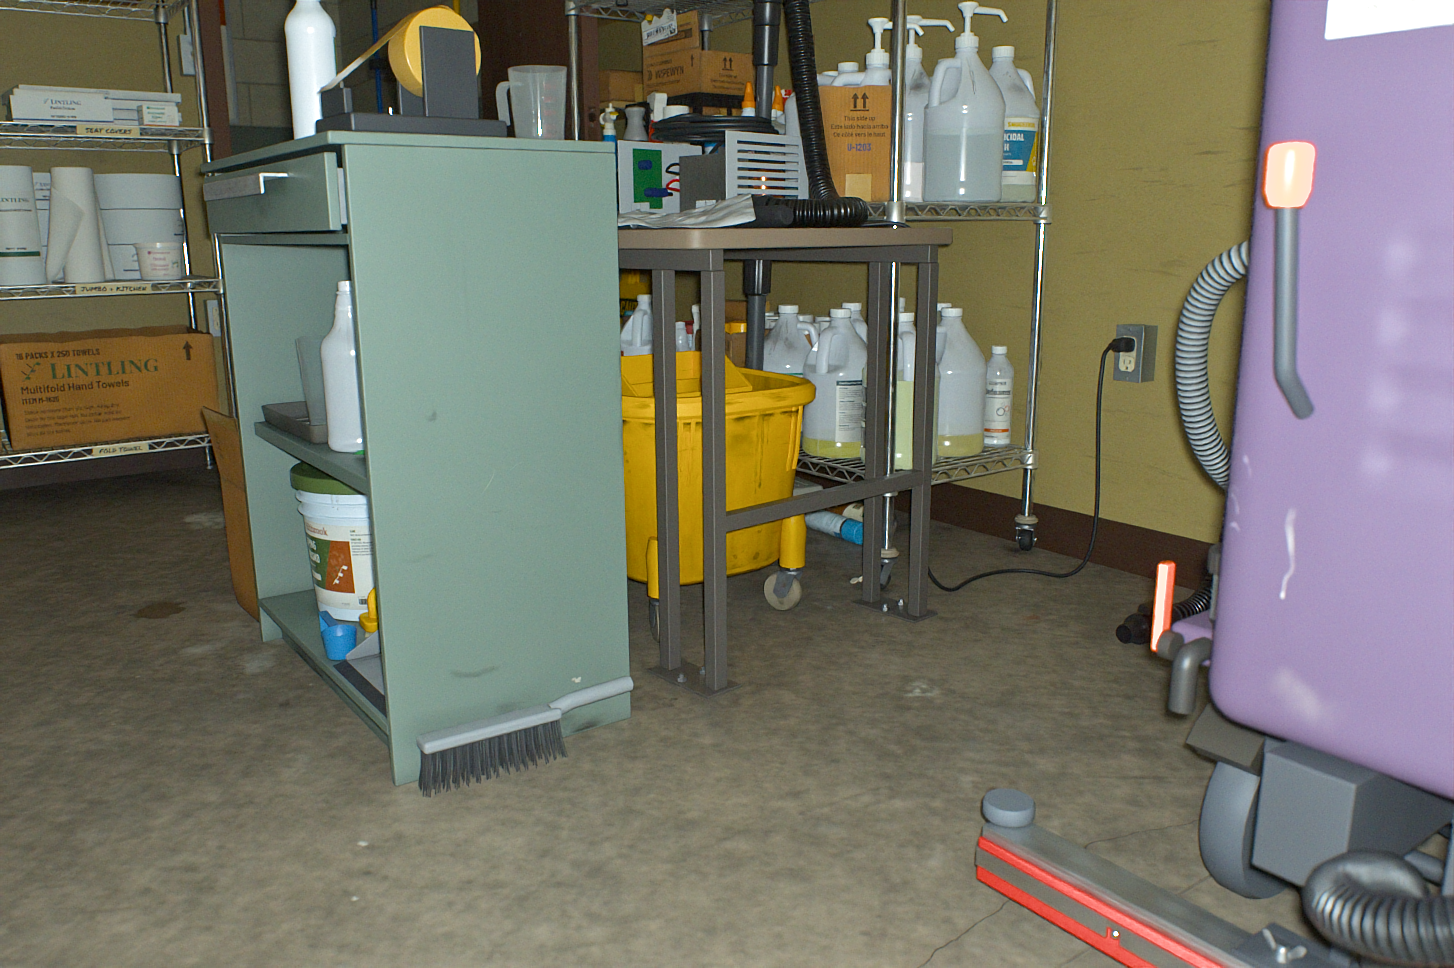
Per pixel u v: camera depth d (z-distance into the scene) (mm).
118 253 2965
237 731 1586
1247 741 1071
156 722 1617
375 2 4809
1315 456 788
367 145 1260
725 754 1508
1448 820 913
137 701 1691
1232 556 854
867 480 1888
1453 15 678
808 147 2035
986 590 2184
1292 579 814
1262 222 799
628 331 2873
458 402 1380
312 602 1895
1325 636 800
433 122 1312
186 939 1113
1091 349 2291
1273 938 897
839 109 2058
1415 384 732
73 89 2788
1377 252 735
